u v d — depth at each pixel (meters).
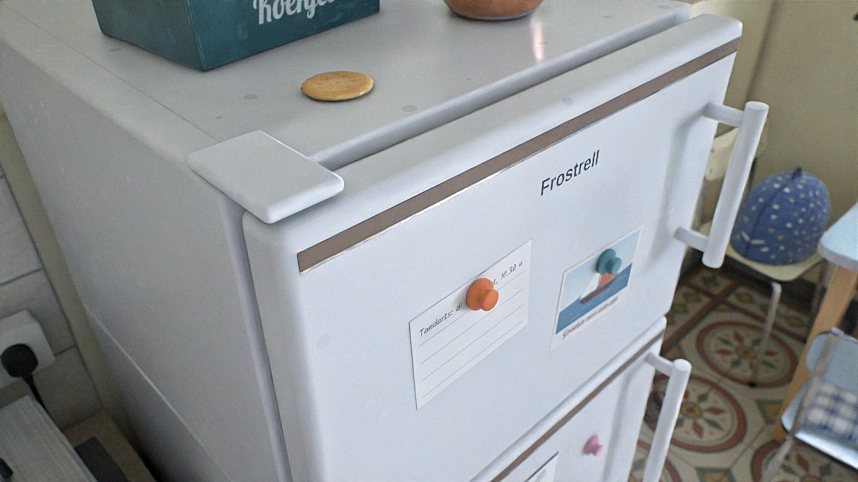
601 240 0.713
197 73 0.609
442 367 0.595
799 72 2.454
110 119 0.543
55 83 0.616
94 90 0.577
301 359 0.465
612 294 0.793
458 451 0.685
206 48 0.601
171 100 0.560
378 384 0.538
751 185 2.504
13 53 0.682
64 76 0.604
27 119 0.762
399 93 0.570
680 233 0.846
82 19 0.736
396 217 0.468
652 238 0.808
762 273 2.207
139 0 0.619
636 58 0.643
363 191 0.449
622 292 0.811
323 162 0.487
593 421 0.934
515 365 0.695
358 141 0.503
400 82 0.590
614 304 0.810
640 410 1.067
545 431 0.827
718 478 2.107
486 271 0.579
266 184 0.424
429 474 0.662
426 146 0.499
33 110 0.723
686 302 2.788
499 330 0.639
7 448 0.842
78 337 1.077
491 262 0.580
